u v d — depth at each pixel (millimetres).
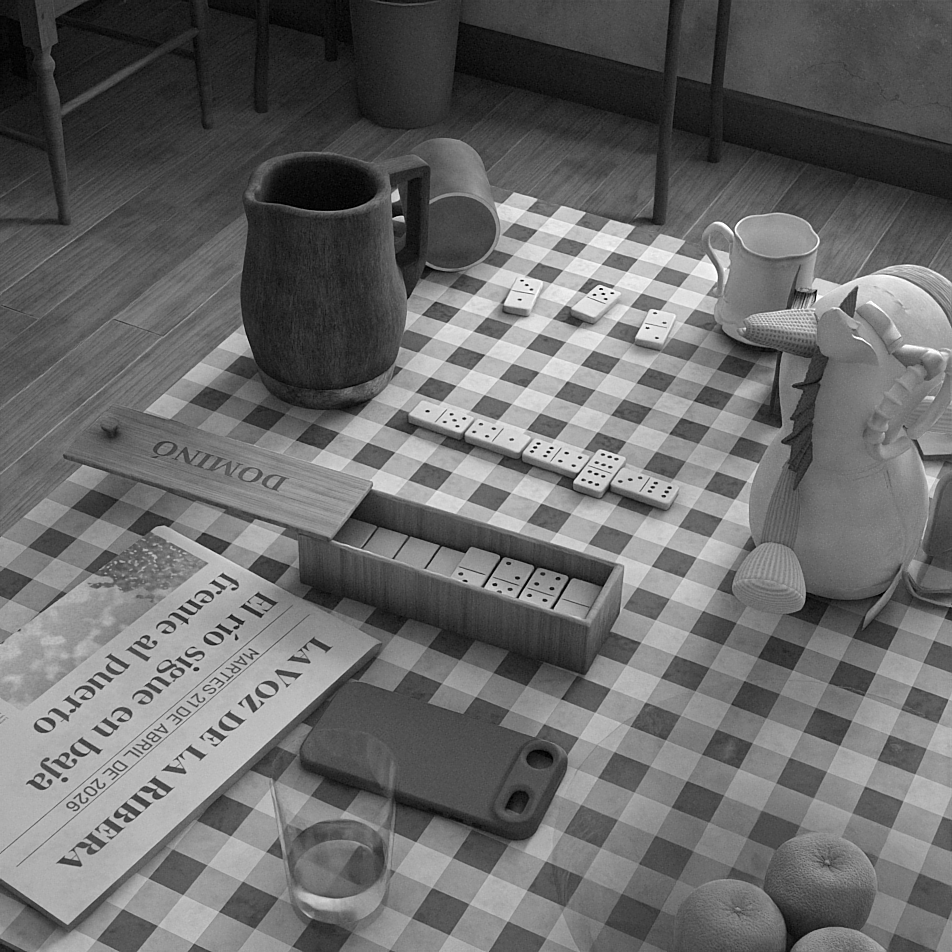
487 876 1063
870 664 1210
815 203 3196
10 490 2523
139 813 1083
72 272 2966
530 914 1043
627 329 1517
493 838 1086
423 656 1206
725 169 3285
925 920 1045
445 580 1199
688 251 1617
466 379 1455
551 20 3418
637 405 1433
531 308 1529
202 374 1453
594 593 1216
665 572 1278
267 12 3297
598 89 3435
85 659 1183
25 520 1306
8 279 2945
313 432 1396
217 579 1246
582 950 1024
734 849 1083
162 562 1258
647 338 1493
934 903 1055
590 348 1494
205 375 1452
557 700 1177
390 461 1370
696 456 1383
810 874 1002
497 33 3482
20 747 1123
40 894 1036
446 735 1139
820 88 3231
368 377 1406
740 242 1452
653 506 1335
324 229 1314
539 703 1175
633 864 1073
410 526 1272
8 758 1115
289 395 1413
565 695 1181
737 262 1462
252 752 1123
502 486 1349
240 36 3673
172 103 3438
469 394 1439
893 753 1147
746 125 3327
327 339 1362
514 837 1083
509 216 1658
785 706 1177
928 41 3086
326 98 3469
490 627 1206
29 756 1117
